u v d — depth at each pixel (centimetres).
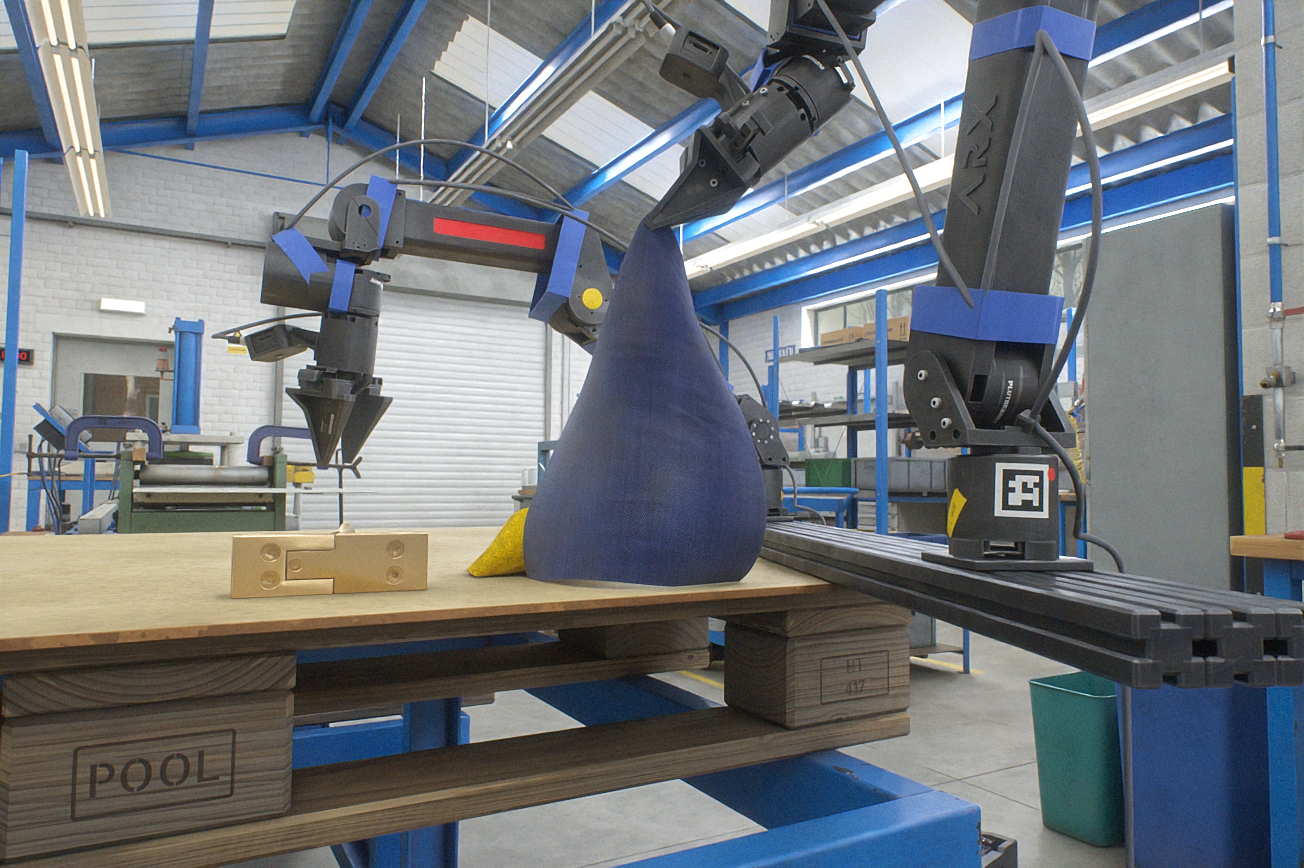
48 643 42.9
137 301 757.5
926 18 509.7
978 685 417.5
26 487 718.2
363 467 847.5
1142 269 281.1
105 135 723.2
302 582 58.4
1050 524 49.2
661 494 64.6
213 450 787.7
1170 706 211.5
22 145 694.7
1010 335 50.0
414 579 61.6
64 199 739.8
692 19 570.5
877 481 423.1
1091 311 295.9
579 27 597.2
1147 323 279.0
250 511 218.5
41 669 47.3
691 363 68.0
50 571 71.3
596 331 99.2
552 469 71.4
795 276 844.9
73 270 740.6
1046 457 49.2
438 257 95.9
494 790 59.6
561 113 485.2
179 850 50.1
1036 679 251.8
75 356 760.1
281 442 812.0
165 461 407.9
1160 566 272.7
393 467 861.8
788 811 74.7
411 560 61.6
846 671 75.8
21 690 46.6
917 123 587.2
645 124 719.0
